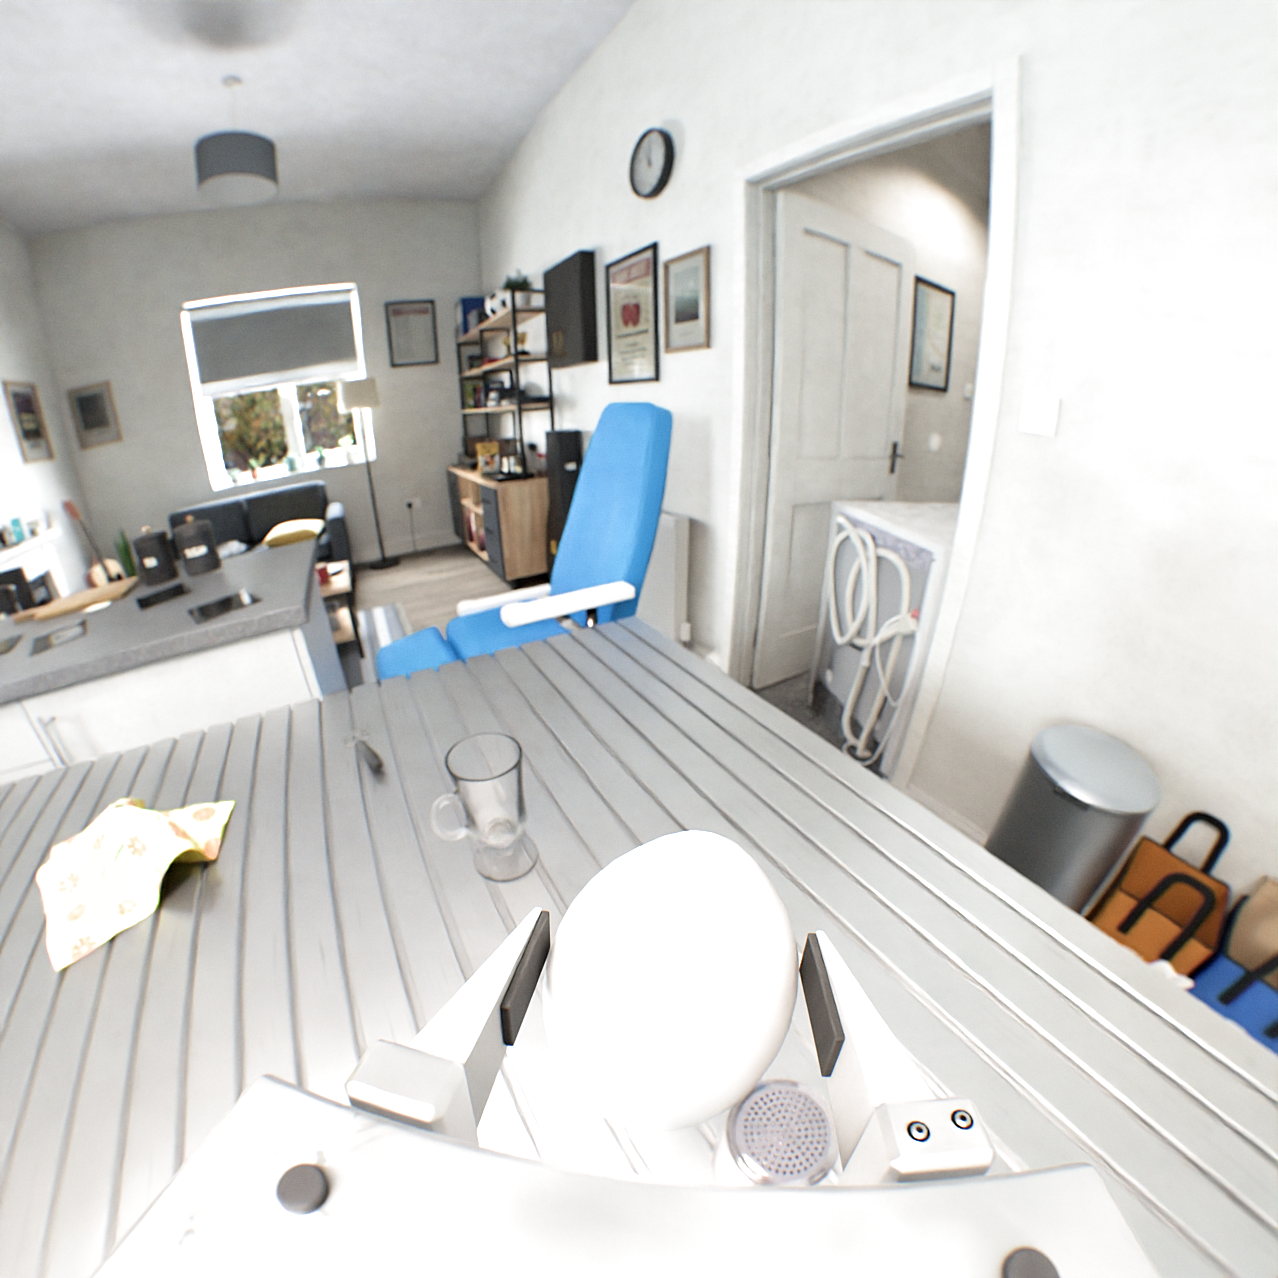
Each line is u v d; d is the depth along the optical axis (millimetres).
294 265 3121
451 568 4055
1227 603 655
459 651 1800
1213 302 539
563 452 2872
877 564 1570
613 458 1777
